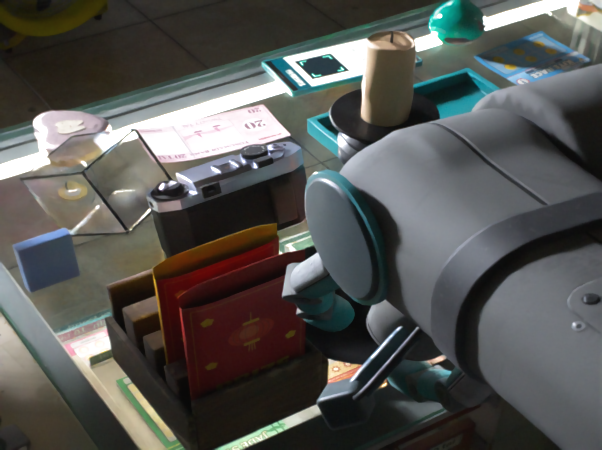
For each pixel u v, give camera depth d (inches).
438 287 11.74
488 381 11.70
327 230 13.57
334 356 33.09
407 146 13.17
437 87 44.51
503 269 11.23
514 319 10.90
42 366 33.28
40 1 106.18
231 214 36.08
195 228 35.59
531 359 10.68
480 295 11.31
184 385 29.29
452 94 44.37
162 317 28.06
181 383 29.14
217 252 27.74
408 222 12.33
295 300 22.91
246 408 30.04
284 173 36.53
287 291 22.66
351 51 46.60
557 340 10.45
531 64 46.52
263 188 36.25
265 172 36.10
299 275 22.06
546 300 10.73
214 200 35.47
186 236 35.68
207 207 35.43
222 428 30.14
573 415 10.29
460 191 12.27
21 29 104.32
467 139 13.09
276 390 30.19
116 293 30.93
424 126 13.54
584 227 11.43
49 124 40.83
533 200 12.02
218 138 42.17
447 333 11.85
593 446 10.17
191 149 41.60
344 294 34.28
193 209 35.21
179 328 28.60
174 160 40.87
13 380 32.72
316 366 30.40
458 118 13.66
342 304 24.83
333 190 13.01
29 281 35.10
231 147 41.72
